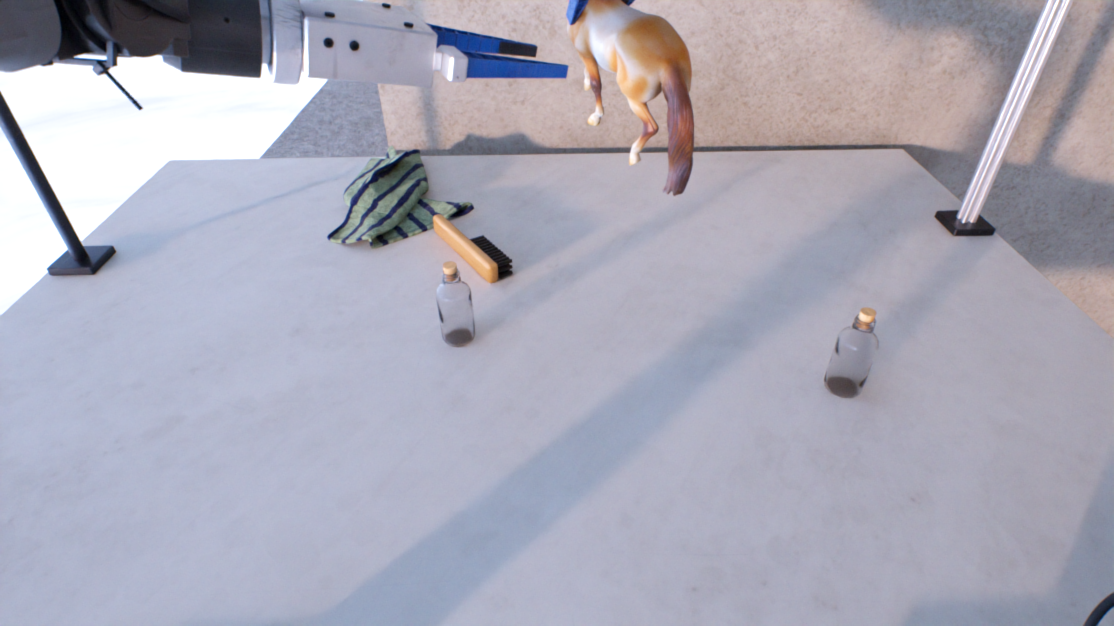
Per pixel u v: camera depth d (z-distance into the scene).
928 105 1.192
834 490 0.588
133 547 0.544
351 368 0.722
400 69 0.413
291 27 0.379
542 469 0.608
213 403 0.679
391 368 0.722
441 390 0.693
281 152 3.359
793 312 0.801
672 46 0.473
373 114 3.791
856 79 1.162
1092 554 0.536
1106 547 0.541
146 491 0.590
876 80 1.163
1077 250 1.389
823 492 0.587
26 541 0.549
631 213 1.005
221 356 0.739
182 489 0.592
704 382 0.702
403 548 0.543
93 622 0.493
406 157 1.087
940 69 1.153
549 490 0.589
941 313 0.799
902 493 0.585
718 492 0.587
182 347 0.752
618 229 0.965
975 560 0.532
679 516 0.567
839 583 0.517
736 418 0.659
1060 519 0.563
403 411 0.669
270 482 0.597
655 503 0.578
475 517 0.567
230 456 0.622
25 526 0.561
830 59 1.140
